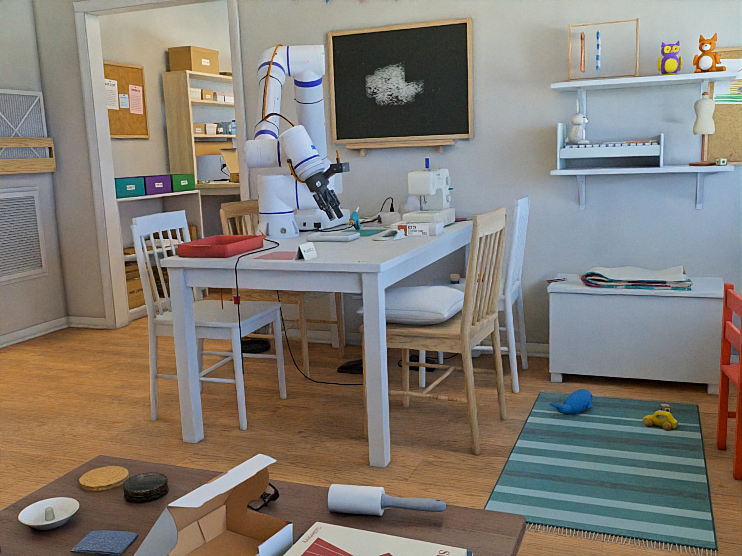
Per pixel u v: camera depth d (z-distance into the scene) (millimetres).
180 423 3143
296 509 1431
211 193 5994
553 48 3636
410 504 1368
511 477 2499
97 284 4947
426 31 3829
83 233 4914
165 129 6040
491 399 3289
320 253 2784
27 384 3784
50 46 4743
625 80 3284
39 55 4788
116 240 4927
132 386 3682
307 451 2796
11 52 4595
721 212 3492
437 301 2770
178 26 6164
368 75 3985
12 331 4661
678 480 2429
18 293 4697
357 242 3075
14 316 4672
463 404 3240
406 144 3922
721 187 3473
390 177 4061
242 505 1326
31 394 3618
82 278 4986
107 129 4818
